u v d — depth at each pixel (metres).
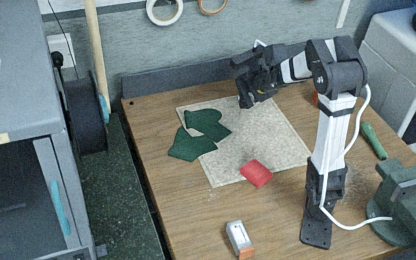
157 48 1.370
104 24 1.252
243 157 1.237
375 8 1.578
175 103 1.396
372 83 1.605
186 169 1.203
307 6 1.463
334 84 0.882
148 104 1.387
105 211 1.120
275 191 1.160
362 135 1.323
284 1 1.416
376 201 1.114
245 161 1.226
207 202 1.127
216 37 1.420
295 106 1.407
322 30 1.561
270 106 1.397
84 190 1.165
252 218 1.097
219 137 1.286
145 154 1.236
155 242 1.062
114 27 1.270
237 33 1.439
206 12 1.313
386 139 1.315
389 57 1.495
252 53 1.285
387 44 1.491
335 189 1.038
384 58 1.521
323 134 0.973
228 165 1.213
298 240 1.058
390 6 1.597
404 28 1.463
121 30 1.284
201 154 1.237
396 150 1.284
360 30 1.628
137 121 1.330
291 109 1.396
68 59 1.241
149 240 1.065
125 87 1.366
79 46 1.273
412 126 1.613
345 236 1.071
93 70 1.345
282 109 1.394
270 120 1.350
